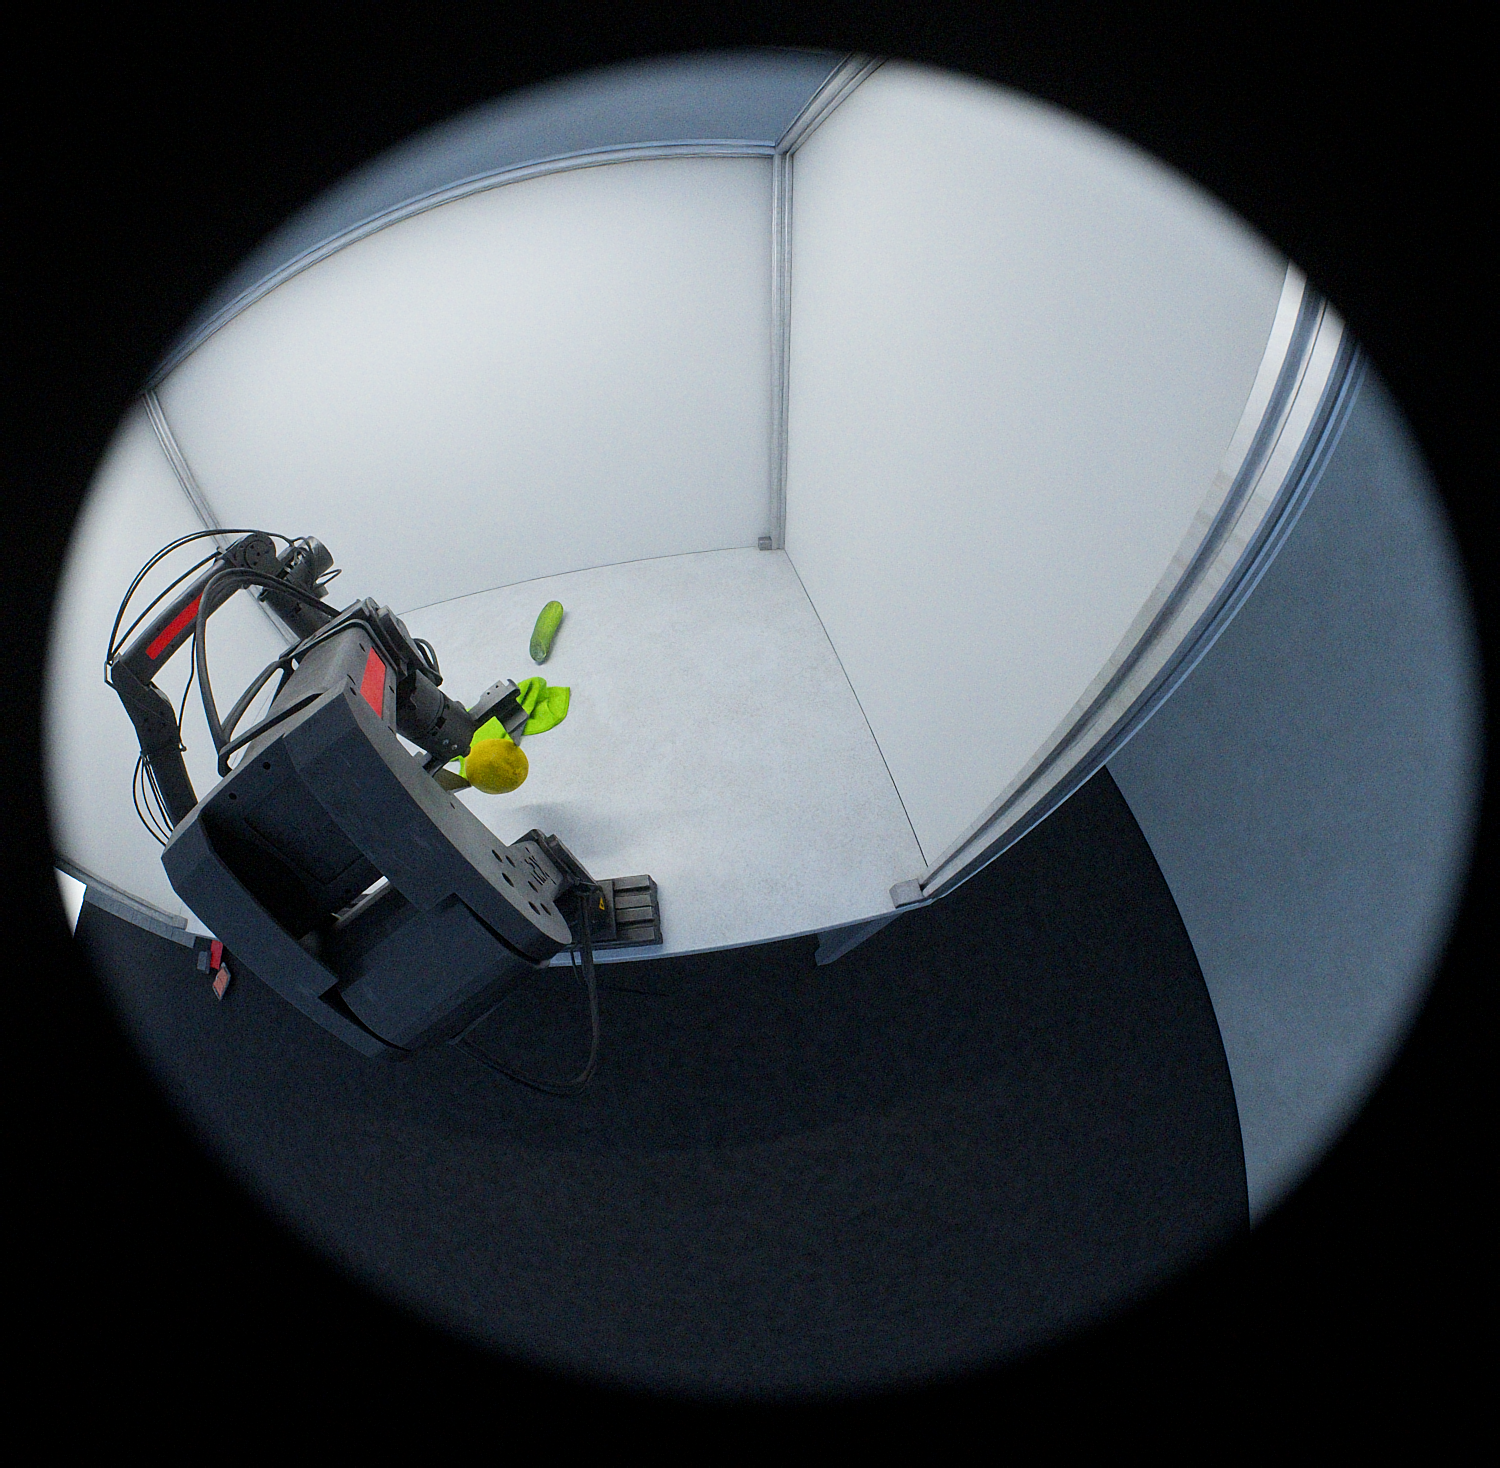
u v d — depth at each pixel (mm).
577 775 593
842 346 421
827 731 645
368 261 244
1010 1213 618
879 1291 486
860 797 574
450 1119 789
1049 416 192
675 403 687
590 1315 381
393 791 85
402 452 589
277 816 74
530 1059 978
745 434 770
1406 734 341
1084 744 209
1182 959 1078
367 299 306
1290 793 749
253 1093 557
